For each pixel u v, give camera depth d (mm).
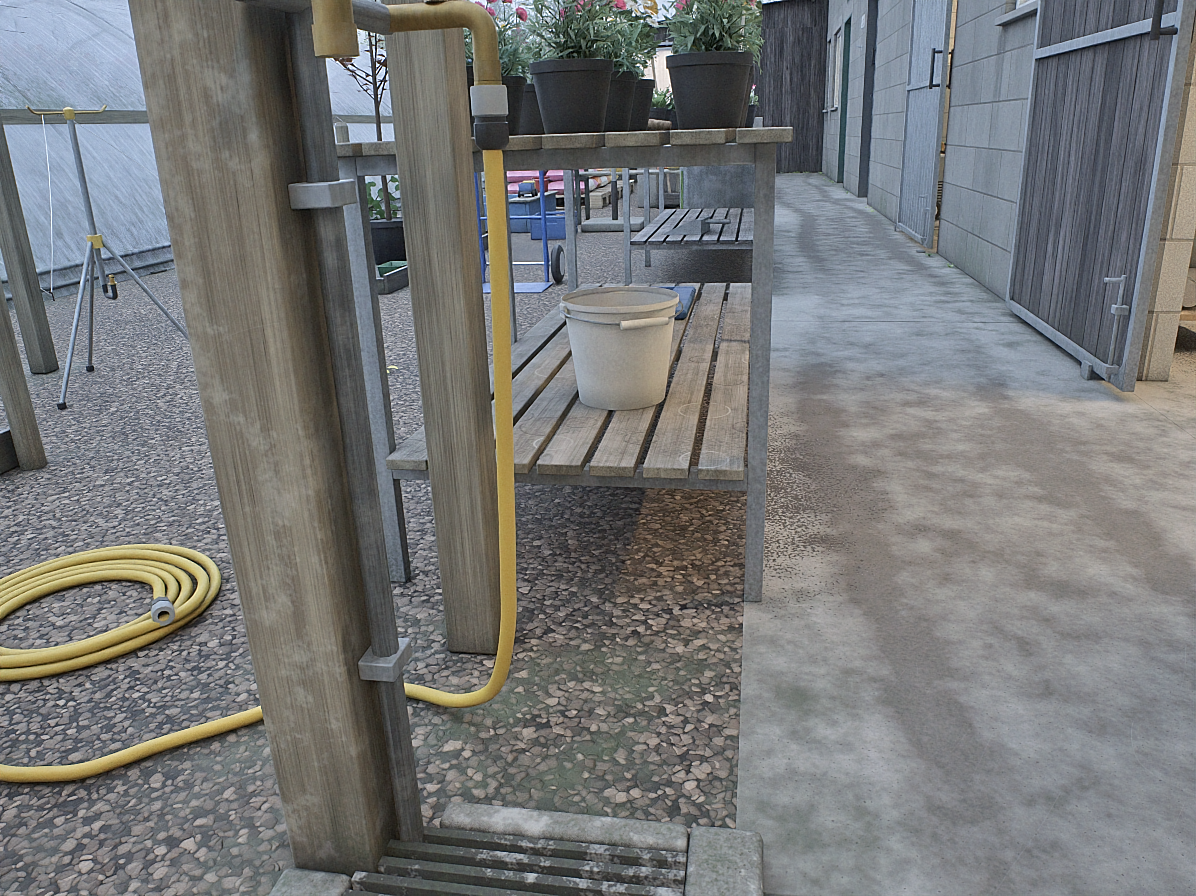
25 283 3041
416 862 912
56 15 6678
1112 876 901
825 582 1521
